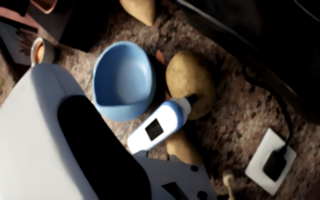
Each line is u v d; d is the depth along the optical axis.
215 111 0.327
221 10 0.150
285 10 0.129
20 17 1.950
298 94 0.129
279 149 0.276
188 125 0.343
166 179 0.110
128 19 0.383
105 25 0.402
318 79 0.118
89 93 0.413
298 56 0.126
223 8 0.150
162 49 0.359
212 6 0.153
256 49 0.141
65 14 0.318
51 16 0.333
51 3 0.325
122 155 0.051
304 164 0.261
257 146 0.300
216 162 0.325
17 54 0.763
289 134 0.277
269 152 0.283
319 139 0.249
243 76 0.310
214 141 0.327
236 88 0.314
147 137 0.301
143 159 0.130
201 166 0.131
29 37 1.119
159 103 0.360
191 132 0.341
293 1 0.125
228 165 0.317
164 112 0.258
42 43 0.419
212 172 0.327
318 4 0.112
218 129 0.325
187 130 0.343
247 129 0.307
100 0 0.360
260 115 0.299
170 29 0.354
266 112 0.295
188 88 0.282
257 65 0.228
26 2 1.820
